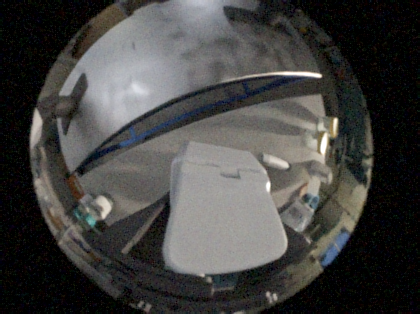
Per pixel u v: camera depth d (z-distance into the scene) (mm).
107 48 103
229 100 696
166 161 165
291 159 174
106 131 160
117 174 169
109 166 164
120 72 132
